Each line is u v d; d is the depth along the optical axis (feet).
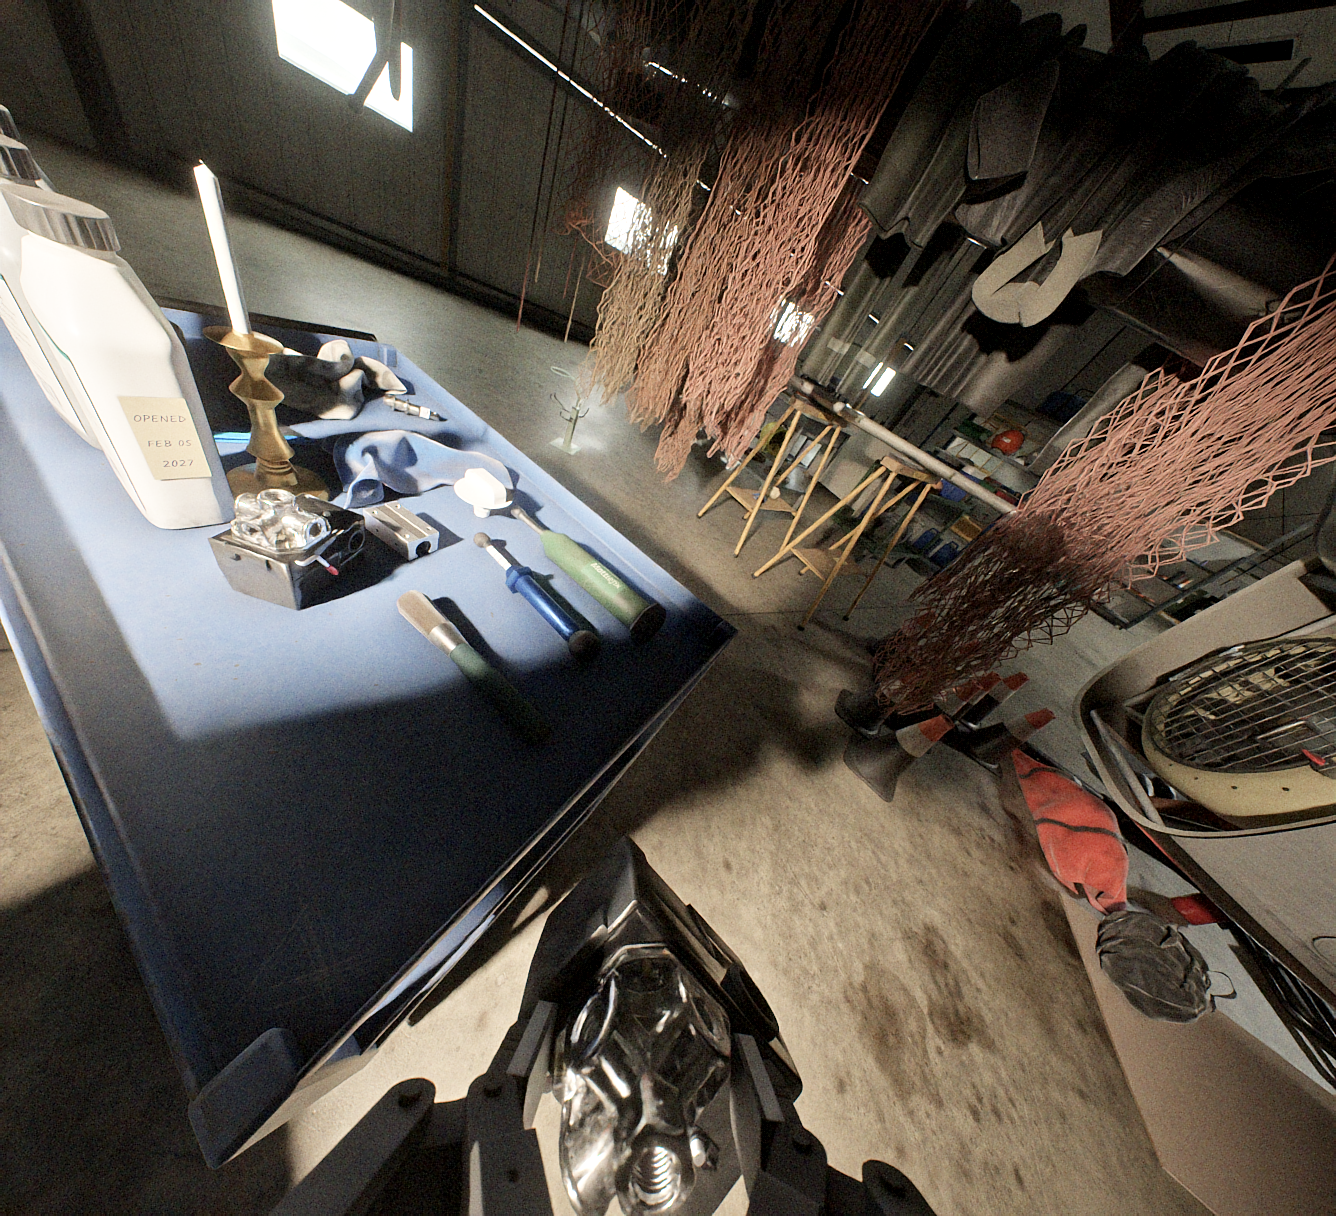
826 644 7.760
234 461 1.442
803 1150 0.293
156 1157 1.819
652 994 0.429
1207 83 2.462
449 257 16.873
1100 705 5.149
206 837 0.736
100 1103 1.857
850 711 6.259
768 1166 0.279
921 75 3.163
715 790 4.389
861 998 3.455
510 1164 0.242
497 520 1.817
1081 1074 3.725
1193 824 5.851
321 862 0.772
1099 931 4.999
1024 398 42.708
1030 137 2.727
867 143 3.595
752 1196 0.242
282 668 0.999
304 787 0.845
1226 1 18.169
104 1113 1.844
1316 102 2.320
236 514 1.017
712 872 3.732
